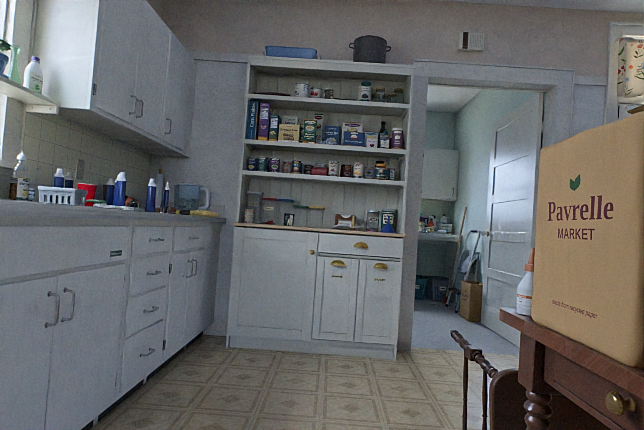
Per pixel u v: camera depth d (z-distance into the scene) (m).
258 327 2.868
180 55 2.881
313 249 2.879
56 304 1.256
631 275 0.578
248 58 2.963
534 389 0.888
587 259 0.679
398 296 2.861
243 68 3.251
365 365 2.733
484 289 4.264
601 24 3.222
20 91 1.685
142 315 1.916
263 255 2.891
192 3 3.272
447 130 6.181
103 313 1.578
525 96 3.903
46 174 2.076
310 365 2.657
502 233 3.914
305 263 2.885
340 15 3.253
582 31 3.223
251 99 3.025
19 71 1.840
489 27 3.234
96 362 1.553
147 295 1.954
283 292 2.881
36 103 1.864
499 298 3.904
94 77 1.917
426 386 2.434
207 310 3.006
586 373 0.740
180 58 2.884
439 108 6.025
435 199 6.084
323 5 3.257
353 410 2.045
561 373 0.817
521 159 3.645
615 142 0.633
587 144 0.690
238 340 2.917
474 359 1.522
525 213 3.499
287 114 3.221
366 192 3.194
